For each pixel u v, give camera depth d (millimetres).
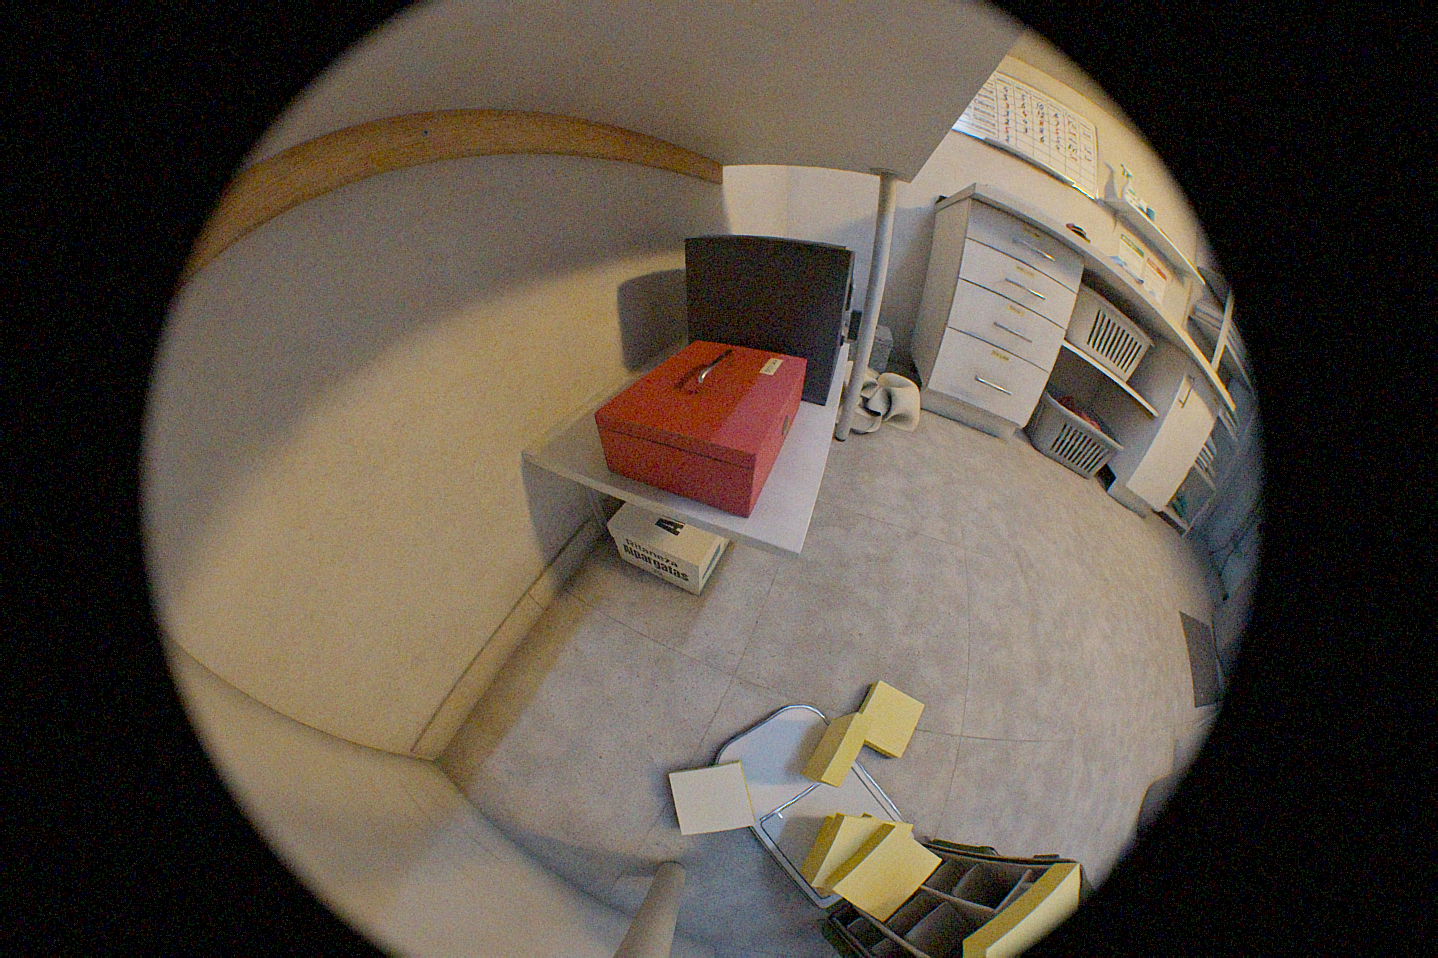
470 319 276
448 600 344
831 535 671
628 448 336
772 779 328
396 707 244
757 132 316
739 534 315
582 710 418
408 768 214
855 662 466
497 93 97
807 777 315
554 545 548
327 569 170
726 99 201
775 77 137
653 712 423
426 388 257
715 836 272
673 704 434
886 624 510
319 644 148
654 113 239
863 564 612
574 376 475
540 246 314
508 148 176
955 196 564
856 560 620
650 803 312
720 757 359
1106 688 224
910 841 148
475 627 397
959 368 866
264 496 94
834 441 921
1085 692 256
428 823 140
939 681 409
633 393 352
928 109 112
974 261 605
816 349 432
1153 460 398
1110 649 286
